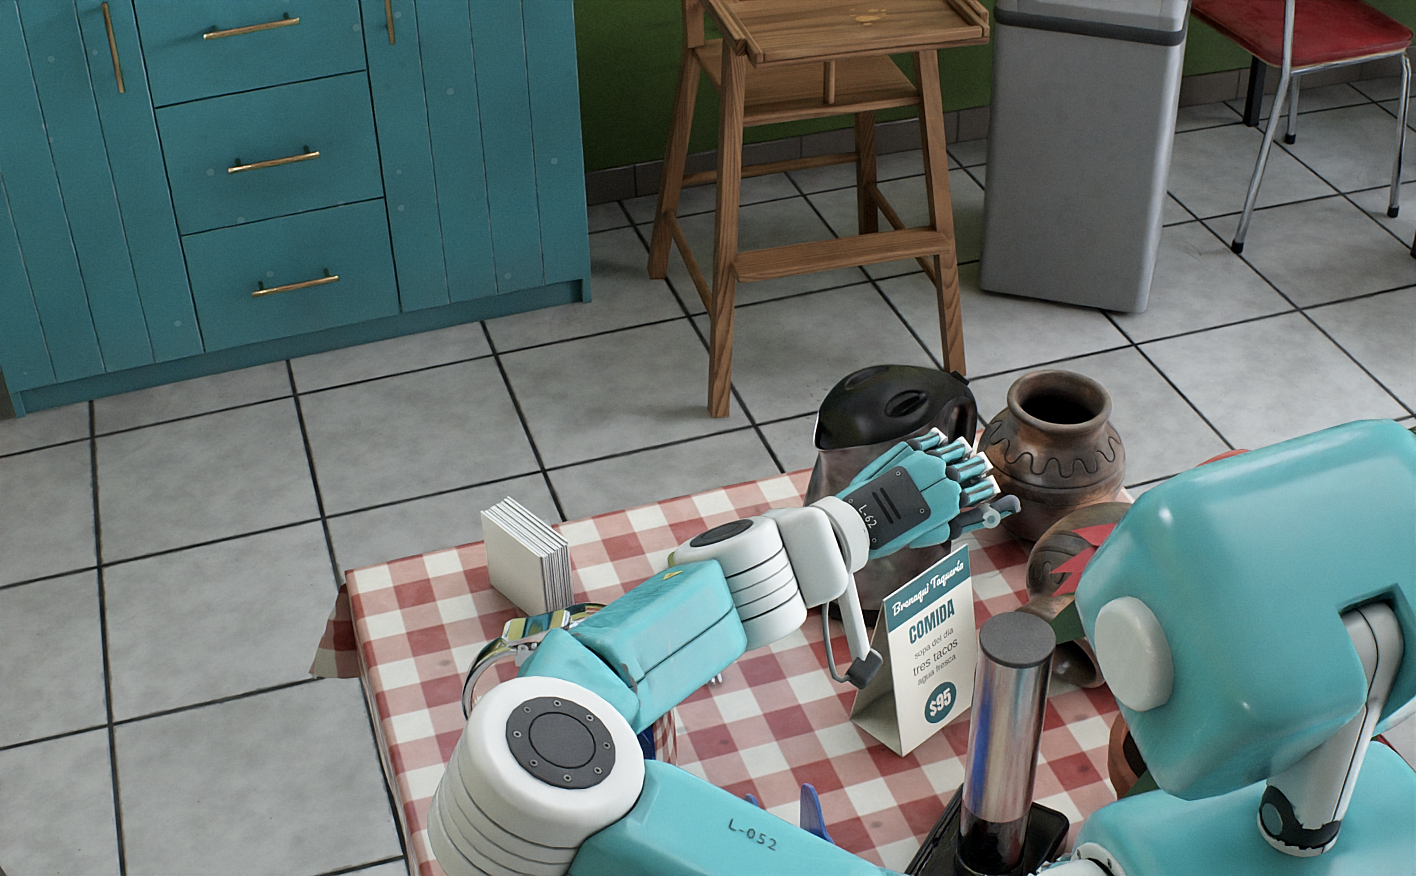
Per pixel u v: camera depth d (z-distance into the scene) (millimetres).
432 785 1467
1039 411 1742
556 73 3183
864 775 1468
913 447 960
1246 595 656
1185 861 736
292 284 3208
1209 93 4232
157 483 3059
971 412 1623
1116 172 3258
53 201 2992
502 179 3273
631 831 721
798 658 1588
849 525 928
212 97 2990
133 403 3267
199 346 3259
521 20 3099
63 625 2752
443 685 1567
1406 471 696
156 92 2945
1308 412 3167
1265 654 645
